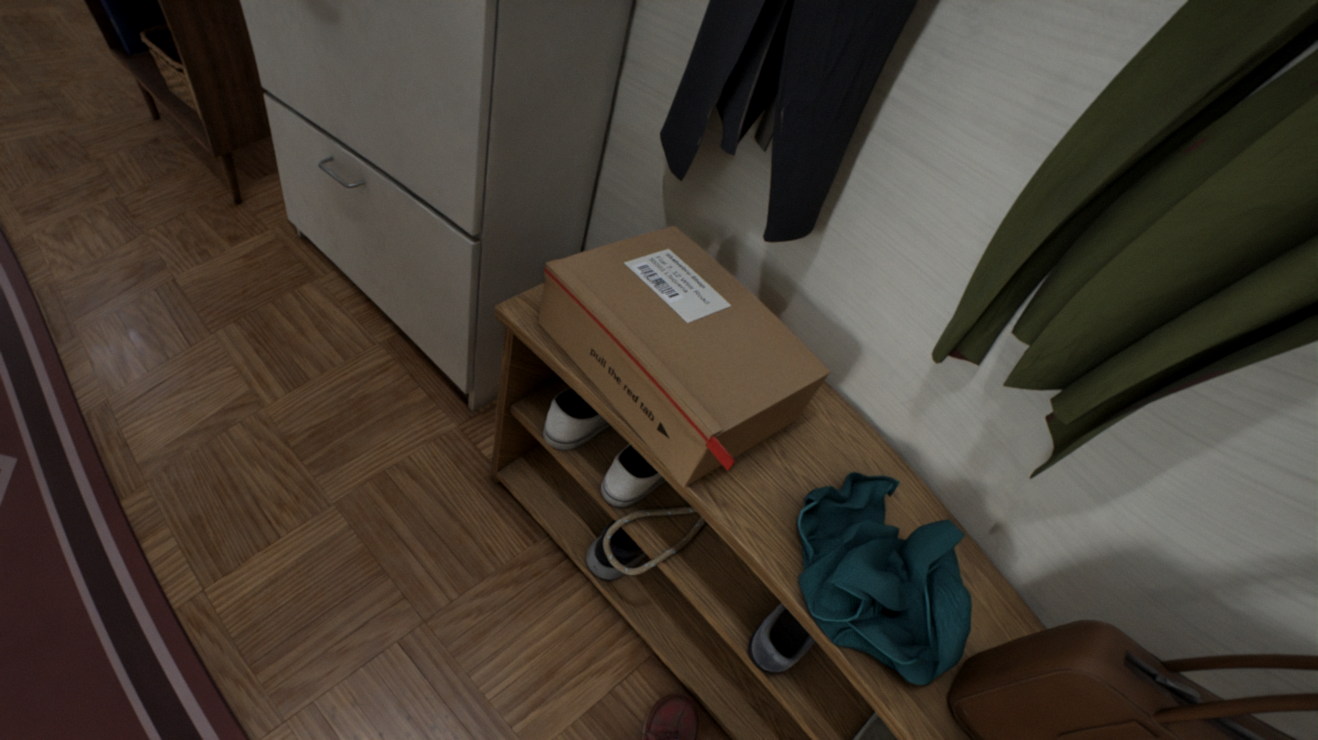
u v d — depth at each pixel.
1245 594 0.516
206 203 1.564
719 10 0.521
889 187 0.571
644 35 0.676
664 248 0.745
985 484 0.688
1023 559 0.687
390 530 1.164
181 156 1.682
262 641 1.052
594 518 1.157
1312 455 0.444
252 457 1.204
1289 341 0.355
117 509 1.123
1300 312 0.398
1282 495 0.465
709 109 0.584
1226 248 0.362
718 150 0.724
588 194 0.947
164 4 1.035
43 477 1.136
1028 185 0.447
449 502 1.199
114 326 1.335
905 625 0.639
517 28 0.586
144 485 1.156
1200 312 0.380
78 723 0.941
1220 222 0.355
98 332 1.324
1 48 1.908
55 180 1.600
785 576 0.677
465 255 0.915
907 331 0.671
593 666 1.090
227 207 1.557
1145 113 0.380
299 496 1.176
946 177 0.517
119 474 1.162
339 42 0.779
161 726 0.962
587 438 0.974
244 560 1.111
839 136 0.521
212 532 1.128
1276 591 0.501
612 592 1.099
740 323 0.697
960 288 0.575
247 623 1.063
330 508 1.172
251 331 1.346
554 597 1.137
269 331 1.349
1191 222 0.360
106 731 0.943
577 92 0.730
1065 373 0.470
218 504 1.154
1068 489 0.588
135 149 1.696
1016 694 0.514
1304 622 0.503
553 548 1.178
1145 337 0.408
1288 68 0.375
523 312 0.808
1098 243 0.421
